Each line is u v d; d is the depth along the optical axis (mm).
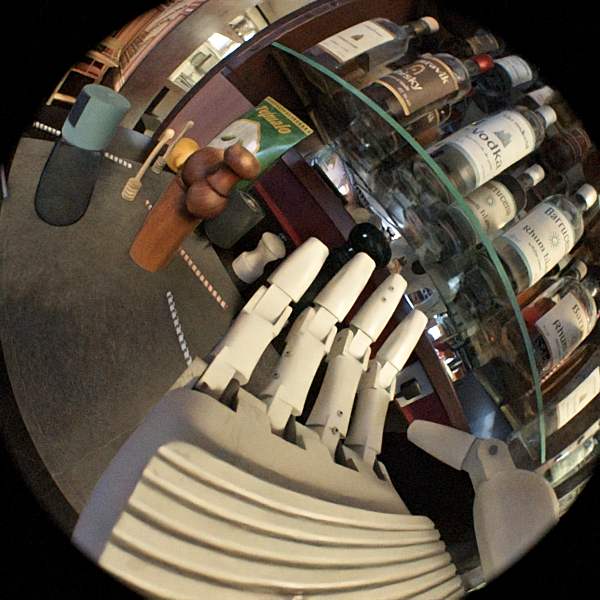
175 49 605
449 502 103
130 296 166
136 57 575
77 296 117
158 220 165
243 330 63
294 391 63
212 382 50
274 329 70
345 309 85
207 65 1673
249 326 65
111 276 155
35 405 57
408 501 125
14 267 66
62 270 110
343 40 164
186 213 166
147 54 530
